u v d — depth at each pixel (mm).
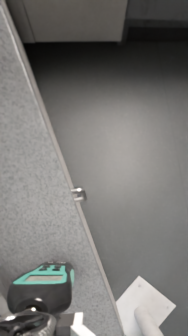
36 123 214
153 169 1153
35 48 854
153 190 1182
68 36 787
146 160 1127
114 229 1153
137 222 1192
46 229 241
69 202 243
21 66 200
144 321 1135
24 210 229
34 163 222
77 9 696
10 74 198
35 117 213
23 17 677
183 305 1459
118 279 1233
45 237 243
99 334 299
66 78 915
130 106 1035
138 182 1140
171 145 1158
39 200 232
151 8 760
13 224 228
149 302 1337
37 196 230
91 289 278
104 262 1177
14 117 207
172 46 1040
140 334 1370
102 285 283
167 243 1296
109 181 1083
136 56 993
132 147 1085
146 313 1219
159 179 1179
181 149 1184
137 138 1083
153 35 952
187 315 1495
